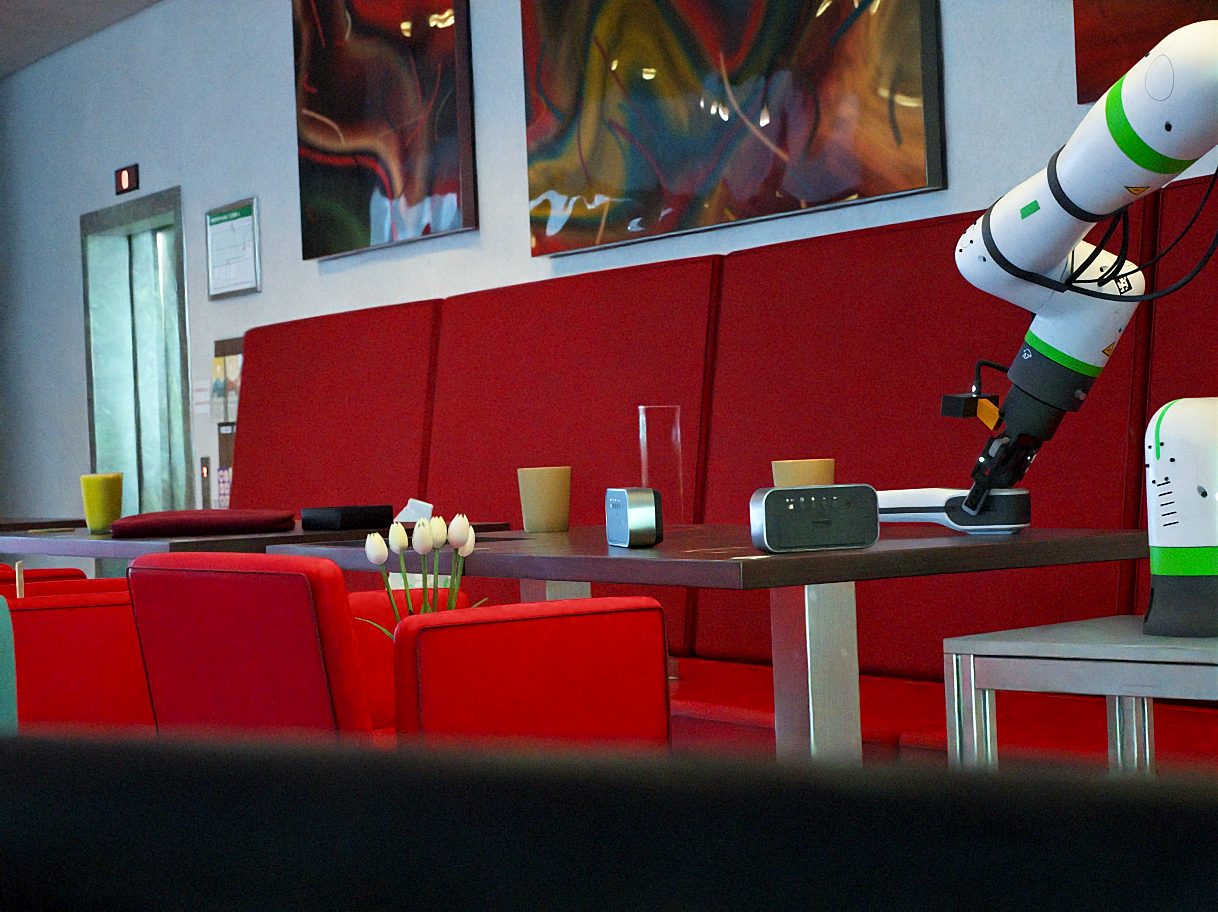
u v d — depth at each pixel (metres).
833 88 5.136
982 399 3.155
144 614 2.884
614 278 5.831
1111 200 2.816
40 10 8.597
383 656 3.049
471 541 2.913
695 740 4.481
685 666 5.204
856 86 5.068
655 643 2.774
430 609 2.952
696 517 5.436
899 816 0.378
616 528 3.234
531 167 6.238
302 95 7.413
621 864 0.398
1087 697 4.311
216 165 8.148
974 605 4.579
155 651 2.876
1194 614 2.636
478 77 6.573
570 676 2.705
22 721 3.156
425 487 6.599
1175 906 0.351
